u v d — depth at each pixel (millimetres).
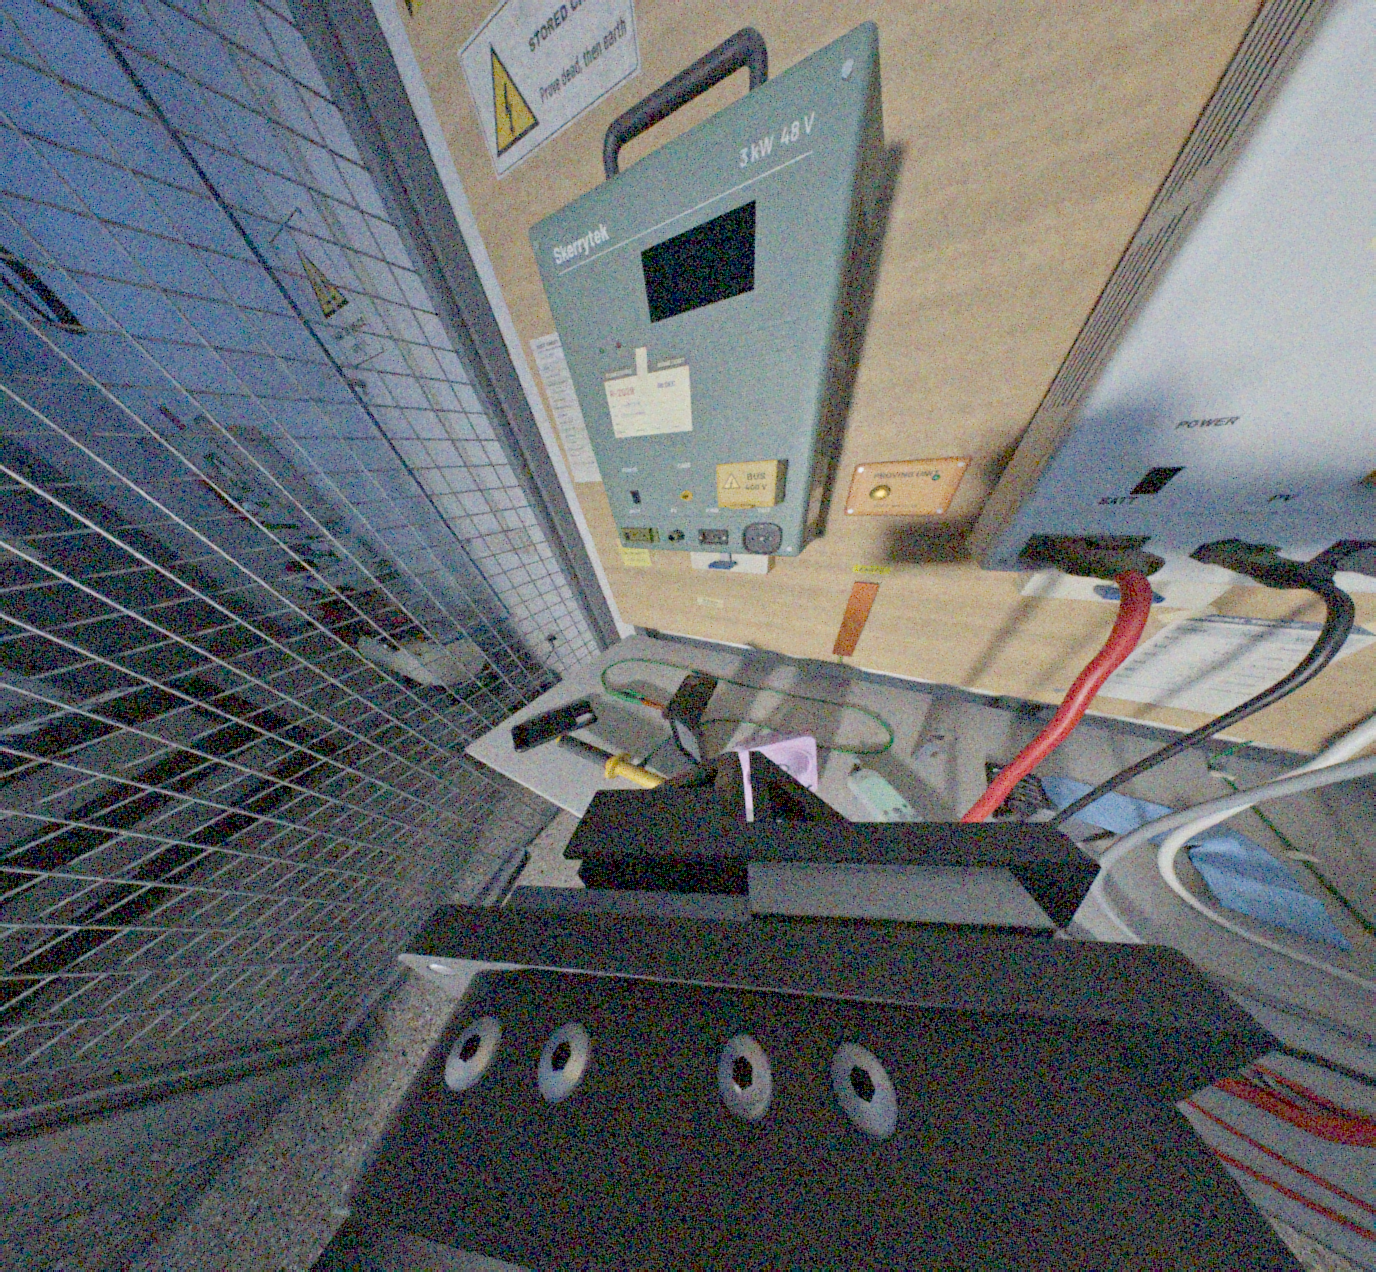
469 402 652
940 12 200
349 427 892
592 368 316
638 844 58
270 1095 541
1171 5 175
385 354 657
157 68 475
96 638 2023
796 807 88
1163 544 224
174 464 1933
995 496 303
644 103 213
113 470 302
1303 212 137
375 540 1387
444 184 422
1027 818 340
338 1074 633
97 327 1133
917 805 411
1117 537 225
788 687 640
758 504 306
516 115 307
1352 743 217
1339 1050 231
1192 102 188
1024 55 198
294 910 908
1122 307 189
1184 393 179
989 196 234
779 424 280
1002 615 429
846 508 397
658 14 241
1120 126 200
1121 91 194
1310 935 278
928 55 210
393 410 767
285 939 850
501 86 298
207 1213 529
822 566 493
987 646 468
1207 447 188
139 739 1637
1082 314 251
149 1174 564
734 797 81
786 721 558
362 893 933
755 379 265
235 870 1019
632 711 611
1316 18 121
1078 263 237
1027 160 219
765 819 82
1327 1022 238
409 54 355
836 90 167
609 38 256
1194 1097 219
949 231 251
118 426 1894
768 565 496
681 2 234
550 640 1210
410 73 365
